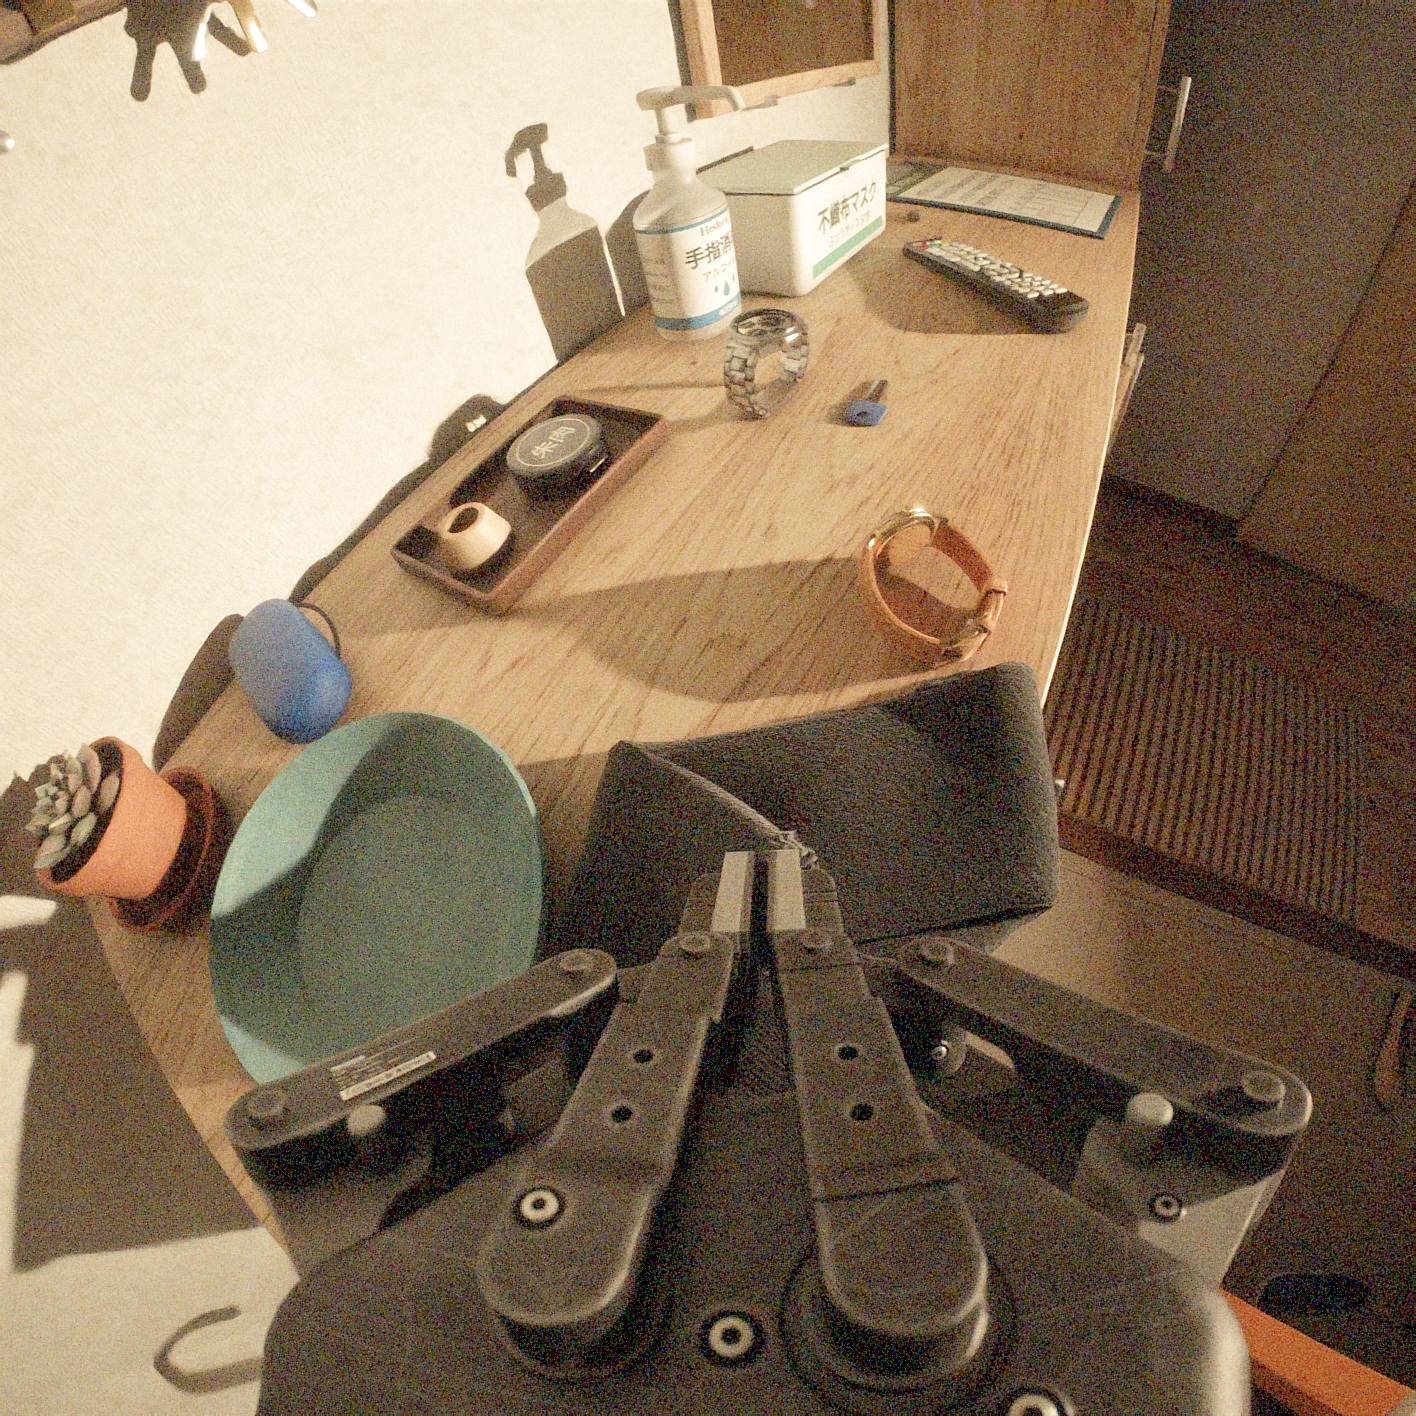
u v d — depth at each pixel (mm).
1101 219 545
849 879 180
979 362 369
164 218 168
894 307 426
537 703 247
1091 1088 53
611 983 81
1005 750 193
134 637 225
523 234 354
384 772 218
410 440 348
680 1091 52
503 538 293
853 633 251
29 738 180
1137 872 980
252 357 237
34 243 123
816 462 319
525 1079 79
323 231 240
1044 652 235
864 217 481
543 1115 71
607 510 314
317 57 185
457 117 269
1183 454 1361
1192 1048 52
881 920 172
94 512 190
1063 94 596
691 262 365
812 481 310
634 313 466
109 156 133
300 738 232
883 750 205
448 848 206
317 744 210
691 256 361
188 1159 280
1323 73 573
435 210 291
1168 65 729
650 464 334
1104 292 432
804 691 237
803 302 444
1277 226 838
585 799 219
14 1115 156
